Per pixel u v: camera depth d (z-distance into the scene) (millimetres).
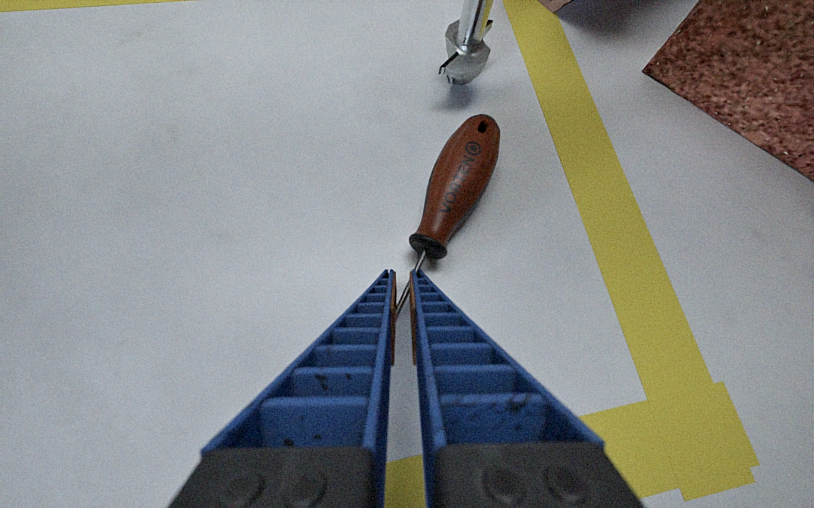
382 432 56
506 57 195
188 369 132
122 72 174
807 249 169
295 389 60
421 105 180
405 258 153
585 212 166
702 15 163
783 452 138
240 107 172
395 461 127
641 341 148
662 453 134
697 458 134
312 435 52
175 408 128
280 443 52
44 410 125
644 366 144
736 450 136
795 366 149
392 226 157
